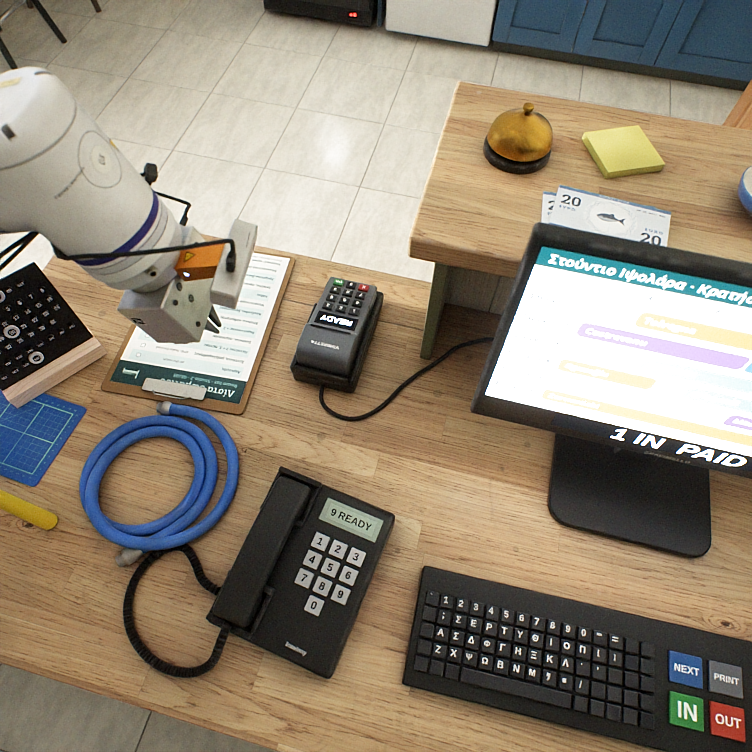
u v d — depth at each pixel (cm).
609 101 239.1
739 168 67.0
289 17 268.2
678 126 70.8
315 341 77.7
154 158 217.9
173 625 67.4
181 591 69.3
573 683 63.5
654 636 65.7
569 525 72.9
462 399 83.0
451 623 66.3
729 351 50.1
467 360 86.4
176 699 63.6
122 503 74.7
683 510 73.9
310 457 78.2
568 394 61.4
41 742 123.6
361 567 67.2
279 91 239.7
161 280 53.5
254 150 220.9
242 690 64.1
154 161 217.0
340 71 247.3
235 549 71.9
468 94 73.5
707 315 47.4
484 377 63.1
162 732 124.8
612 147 67.1
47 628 67.1
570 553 72.1
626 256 44.8
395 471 77.4
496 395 65.1
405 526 73.6
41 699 127.7
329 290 85.3
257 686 64.3
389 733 62.2
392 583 70.0
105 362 85.5
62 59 249.2
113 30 260.9
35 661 65.3
